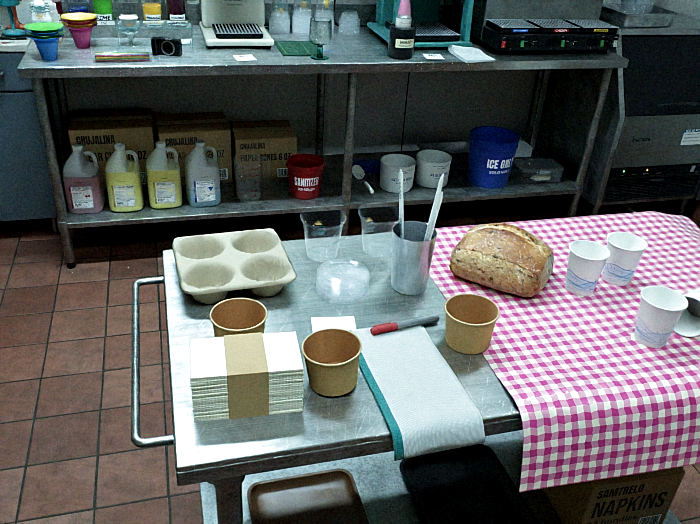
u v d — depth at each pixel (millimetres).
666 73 3365
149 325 2696
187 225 3416
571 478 1115
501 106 3922
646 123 3365
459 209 3751
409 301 1324
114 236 3282
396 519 1657
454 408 1063
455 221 3621
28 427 2196
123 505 1960
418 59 2923
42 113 2643
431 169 3371
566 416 1087
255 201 3183
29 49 2714
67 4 2932
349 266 1424
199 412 1009
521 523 1664
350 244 1505
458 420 1042
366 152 3849
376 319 1267
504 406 1083
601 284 1415
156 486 2023
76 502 1959
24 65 2523
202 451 968
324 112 3661
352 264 1432
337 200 3242
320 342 1116
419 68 2898
